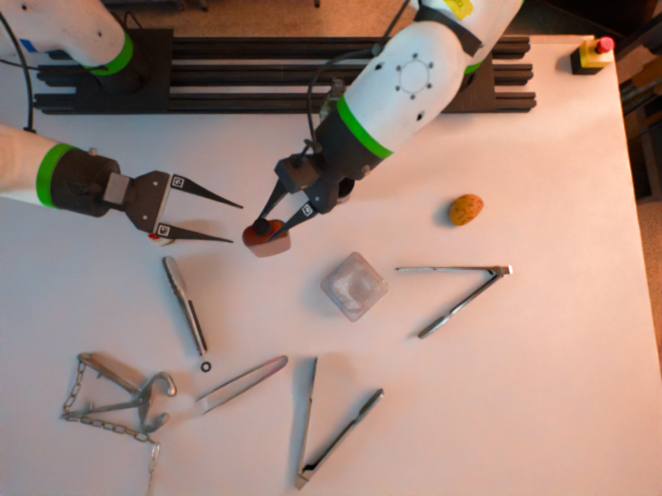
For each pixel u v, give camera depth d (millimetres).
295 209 793
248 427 721
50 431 715
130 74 753
